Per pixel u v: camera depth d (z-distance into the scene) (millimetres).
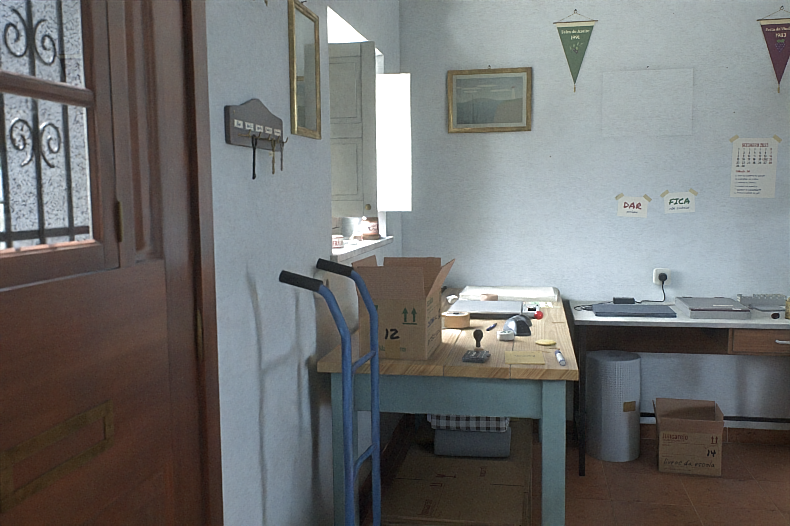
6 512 1052
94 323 1256
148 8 1439
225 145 1781
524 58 3943
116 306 1322
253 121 1913
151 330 1442
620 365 3623
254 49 1962
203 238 1630
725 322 3289
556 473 2288
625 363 3623
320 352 2579
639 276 3943
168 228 1506
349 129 2776
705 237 3866
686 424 3458
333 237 2953
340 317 1818
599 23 3860
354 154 2783
